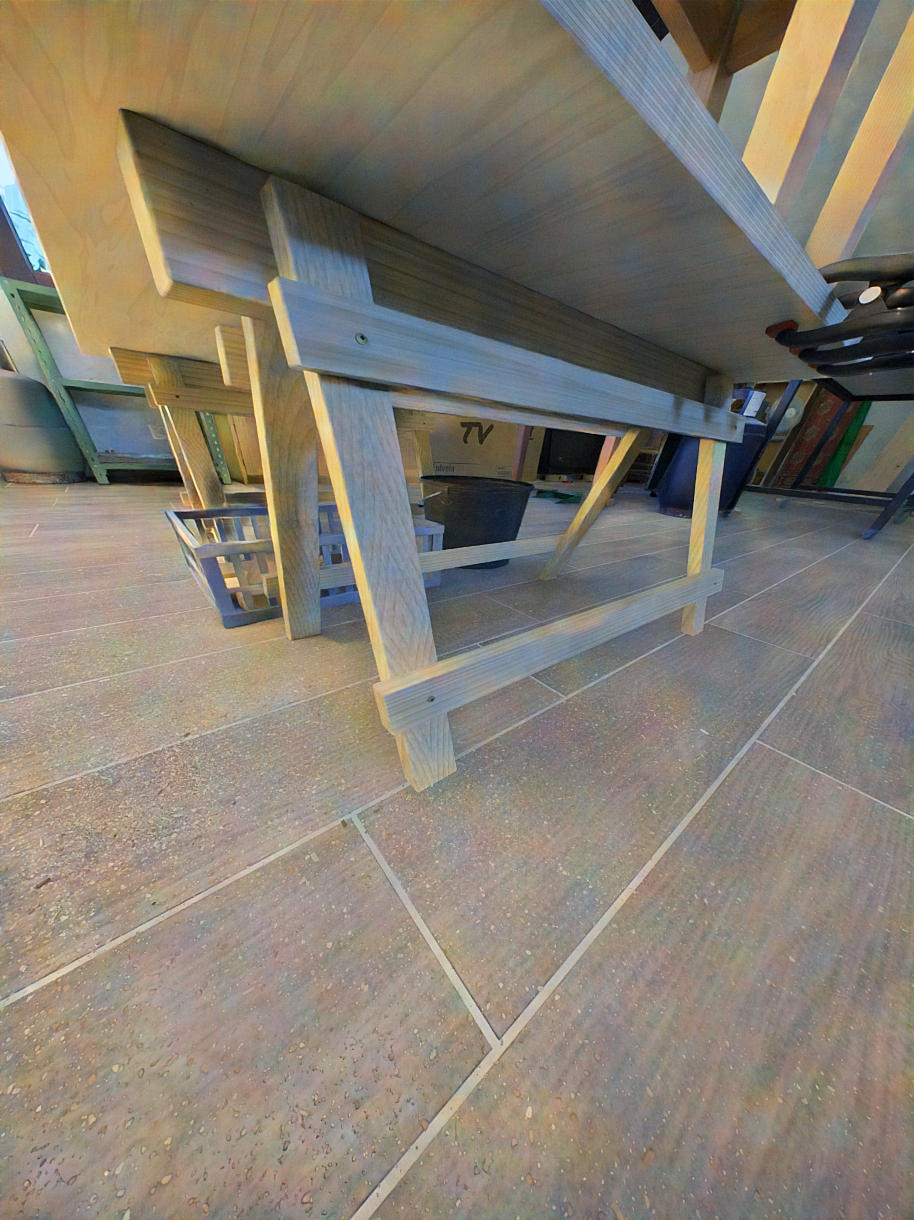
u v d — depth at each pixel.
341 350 0.196
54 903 0.232
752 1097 0.180
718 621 0.720
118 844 0.267
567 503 2.243
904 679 0.562
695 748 0.396
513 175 0.179
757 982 0.220
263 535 1.081
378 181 0.190
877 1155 0.167
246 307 0.221
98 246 0.285
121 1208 0.144
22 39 0.131
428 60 0.128
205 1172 0.152
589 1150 0.163
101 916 0.228
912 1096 0.183
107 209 0.233
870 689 0.529
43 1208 0.143
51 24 0.125
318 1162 0.156
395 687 0.269
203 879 0.250
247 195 0.188
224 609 0.547
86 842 0.267
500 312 0.297
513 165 0.173
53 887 0.240
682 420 0.431
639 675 0.521
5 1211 0.142
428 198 0.200
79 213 0.240
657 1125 0.170
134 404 1.887
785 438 4.430
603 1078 0.182
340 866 0.263
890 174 0.393
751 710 0.464
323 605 0.646
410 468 2.593
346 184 0.194
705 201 0.187
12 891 0.237
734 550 1.329
